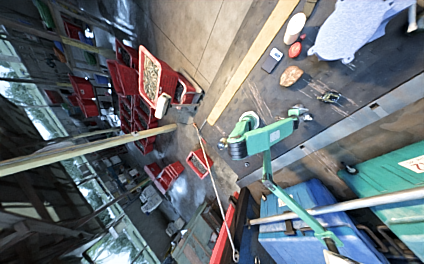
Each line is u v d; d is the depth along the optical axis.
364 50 0.452
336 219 0.480
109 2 2.101
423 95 0.421
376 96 0.479
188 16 1.434
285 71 0.591
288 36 0.503
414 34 0.371
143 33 1.942
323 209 0.493
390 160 0.490
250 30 0.631
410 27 0.340
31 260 2.004
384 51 0.430
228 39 1.293
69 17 2.929
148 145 3.205
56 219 3.163
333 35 0.378
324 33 0.387
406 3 0.319
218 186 2.435
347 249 0.429
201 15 1.349
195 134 2.202
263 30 0.587
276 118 0.543
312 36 0.511
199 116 1.087
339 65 0.501
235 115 0.857
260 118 0.767
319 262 0.520
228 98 0.830
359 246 0.403
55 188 3.739
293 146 0.723
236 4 1.139
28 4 3.606
